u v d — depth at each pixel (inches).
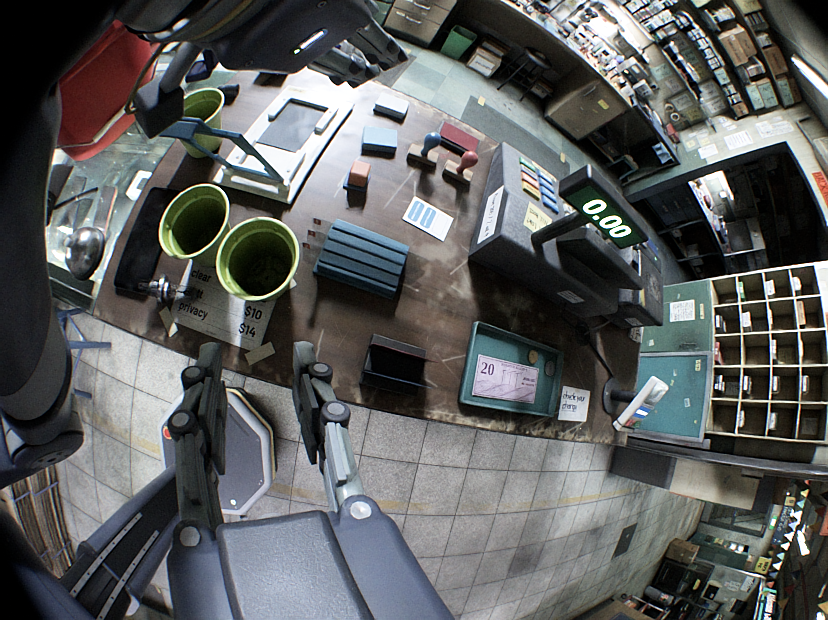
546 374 20.38
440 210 16.88
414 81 54.44
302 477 43.20
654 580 132.32
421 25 45.85
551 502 70.75
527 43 58.37
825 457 19.87
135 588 5.78
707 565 107.94
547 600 72.49
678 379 58.15
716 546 138.00
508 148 17.79
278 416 42.05
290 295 12.86
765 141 34.48
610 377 24.73
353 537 2.95
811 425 26.07
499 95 68.17
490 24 53.12
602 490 83.04
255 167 11.18
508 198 14.62
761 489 36.82
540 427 20.20
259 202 11.83
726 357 53.51
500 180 16.20
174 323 9.76
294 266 10.04
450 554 55.94
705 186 88.72
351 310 14.35
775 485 33.33
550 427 20.70
